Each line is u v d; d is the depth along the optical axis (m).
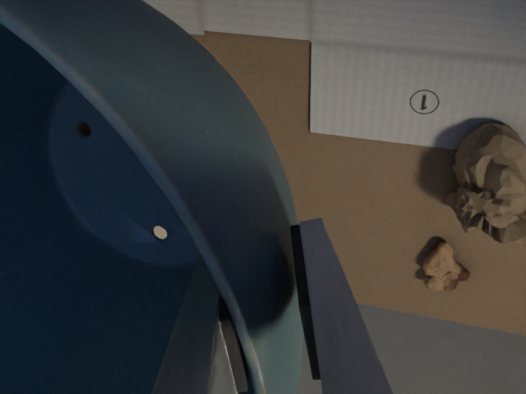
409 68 0.472
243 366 0.110
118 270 0.261
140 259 0.262
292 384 0.130
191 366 0.093
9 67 0.223
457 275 0.587
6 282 0.249
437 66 0.466
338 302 0.102
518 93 0.465
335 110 0.512
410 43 0.459
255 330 0.109
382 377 0.083
